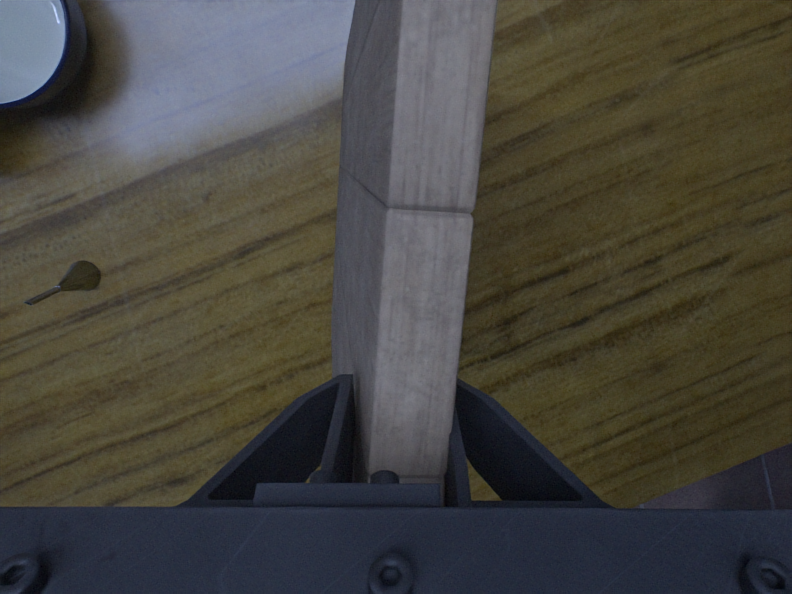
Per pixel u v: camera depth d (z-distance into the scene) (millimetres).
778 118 494
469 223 97
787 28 477
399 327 100
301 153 456
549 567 60
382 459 105
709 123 488
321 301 486
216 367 490
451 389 104
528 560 60
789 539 62
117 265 461
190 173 450
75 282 431
